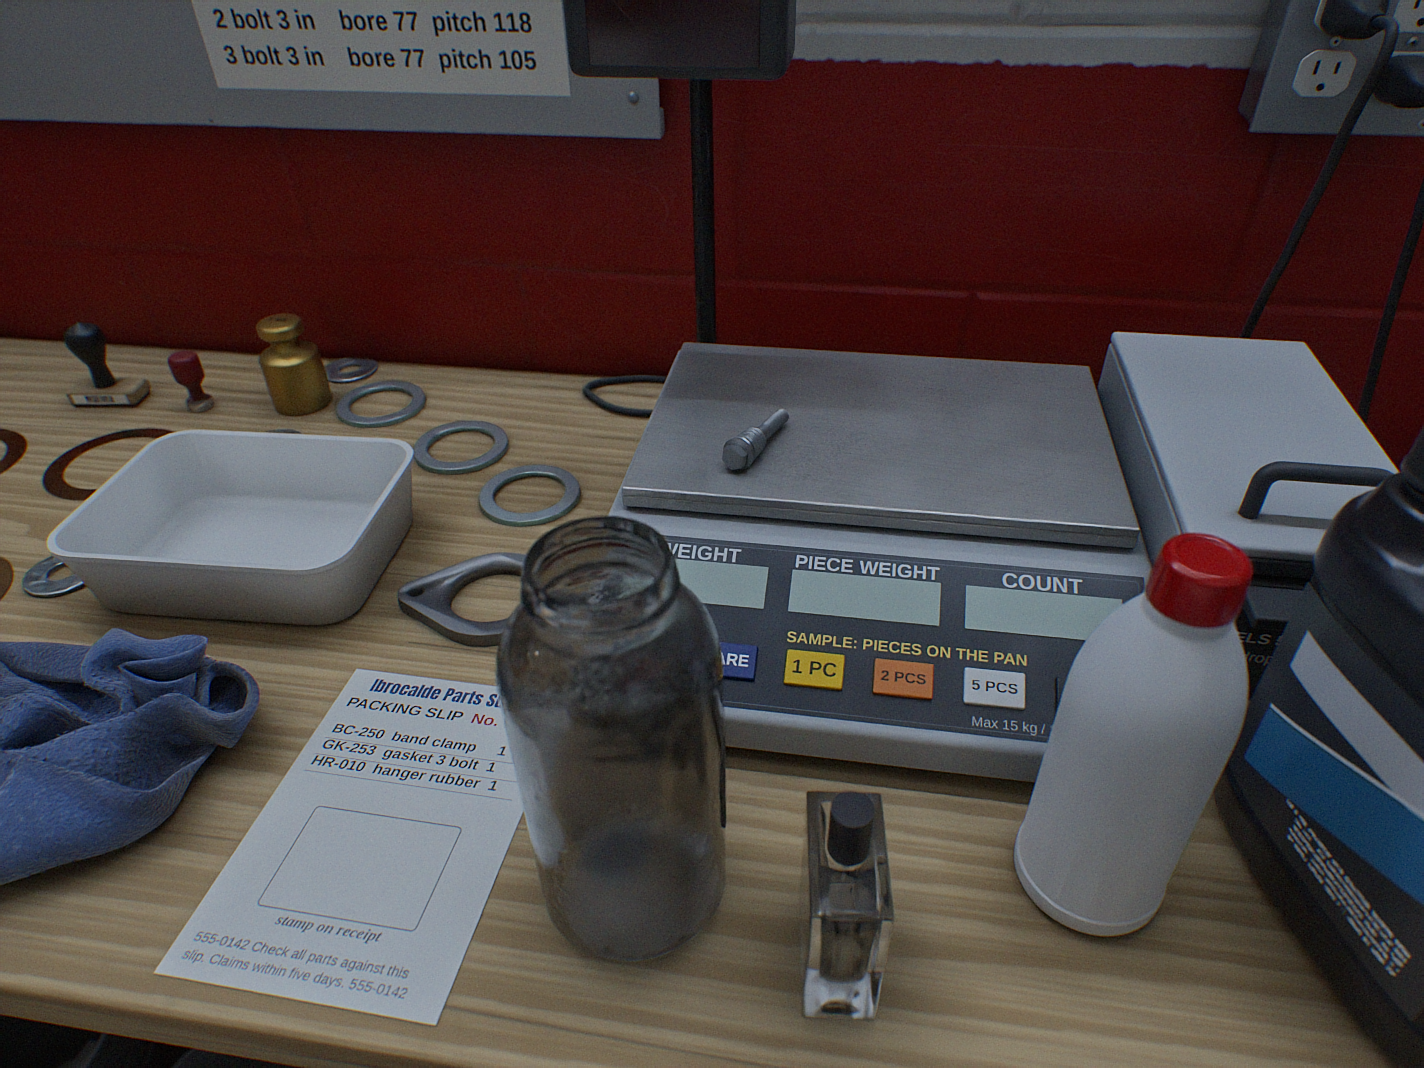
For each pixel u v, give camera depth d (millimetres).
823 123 740
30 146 862
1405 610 361
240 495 737
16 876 467
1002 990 430
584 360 903
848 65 713
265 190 850
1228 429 567
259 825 505
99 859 491
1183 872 476
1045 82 698
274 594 604
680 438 617
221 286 919
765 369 690
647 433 622
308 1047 424
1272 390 604
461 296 883
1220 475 529
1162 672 358
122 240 905
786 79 725
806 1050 410
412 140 801
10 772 478
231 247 891
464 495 748
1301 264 746
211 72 774
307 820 507
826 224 788
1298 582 491
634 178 790
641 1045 413
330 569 592
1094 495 559
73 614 643
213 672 552
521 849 492
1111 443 604
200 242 893
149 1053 1136
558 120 752
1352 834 396
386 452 703
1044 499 556
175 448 714
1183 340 662
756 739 521
